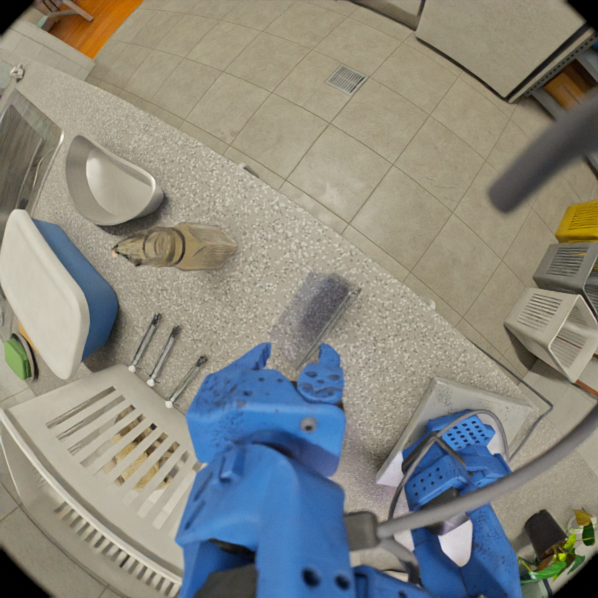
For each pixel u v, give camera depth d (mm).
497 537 92
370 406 281
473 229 1053
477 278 1080
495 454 219
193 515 73
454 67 929
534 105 878
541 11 309
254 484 65
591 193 886
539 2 280
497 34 563
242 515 58
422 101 995
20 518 170
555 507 263
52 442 154
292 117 1093
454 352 260
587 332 756
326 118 1074
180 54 1101
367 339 271
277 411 95
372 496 299
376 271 260
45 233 261
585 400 651
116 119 275
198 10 1035
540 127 897
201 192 273
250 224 271
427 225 1084
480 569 80
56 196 307
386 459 288
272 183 1151
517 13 397
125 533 133
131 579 205
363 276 263
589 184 881
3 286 249
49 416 172
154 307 301
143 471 204
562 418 720
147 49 1116
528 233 1006
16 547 120
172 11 1050
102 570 188
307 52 1026
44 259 223
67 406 199
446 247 1085
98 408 229
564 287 794
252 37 1041
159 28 1082
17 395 349
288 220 265
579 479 249
